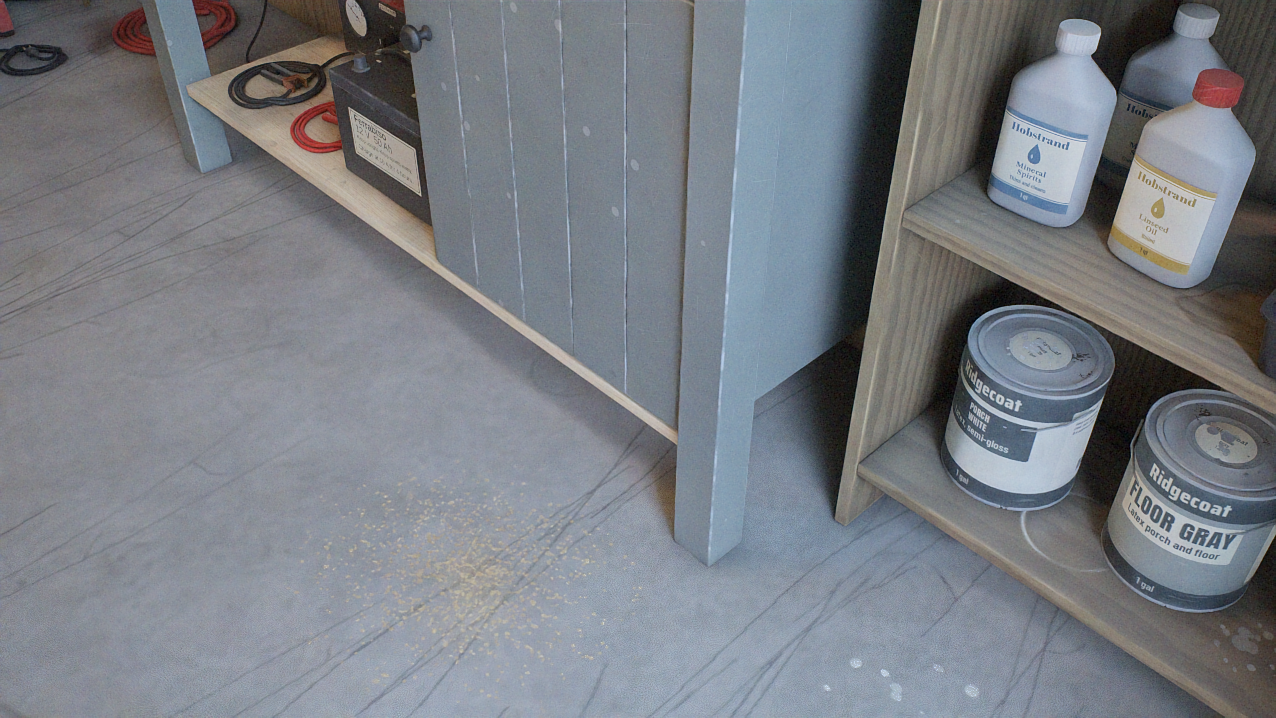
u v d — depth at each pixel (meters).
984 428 1.397
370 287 1.973
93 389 1.778
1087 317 1.150
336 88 1.803
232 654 1.426
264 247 2.056
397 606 1.481
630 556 1.544
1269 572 1.379
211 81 2.130
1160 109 1.210
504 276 1.593
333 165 1.920
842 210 1.428
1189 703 1.385
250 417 1.735
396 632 1.452
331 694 1.385
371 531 1.573
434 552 1.547
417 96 1.542
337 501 1.613
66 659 1.419
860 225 1.478
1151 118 1.221
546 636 1.449
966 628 1.463
